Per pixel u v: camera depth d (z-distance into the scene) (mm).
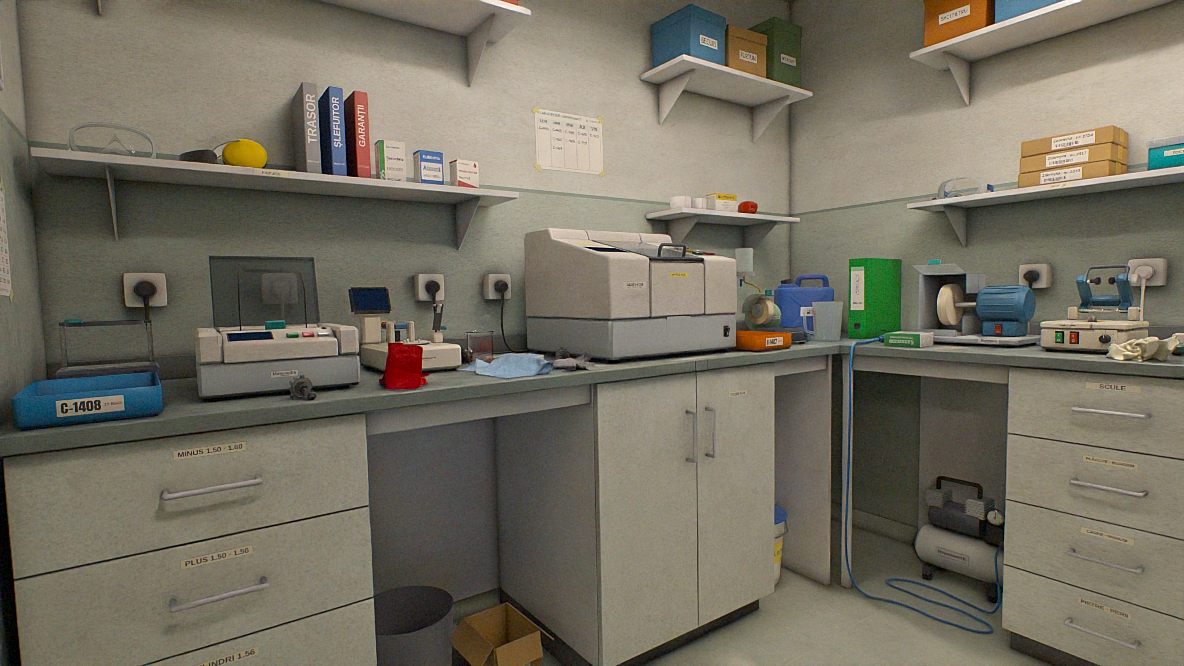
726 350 2022
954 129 2355
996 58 2225
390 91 1851
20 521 933
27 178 1357
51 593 958
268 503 1132
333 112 1584
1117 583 1557
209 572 1082
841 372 2810
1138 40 1903
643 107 2426
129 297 1469
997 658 1777
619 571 1631
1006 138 2213
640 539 1670
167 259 1548
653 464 1685
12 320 1139
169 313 1555
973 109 2297
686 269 1821
